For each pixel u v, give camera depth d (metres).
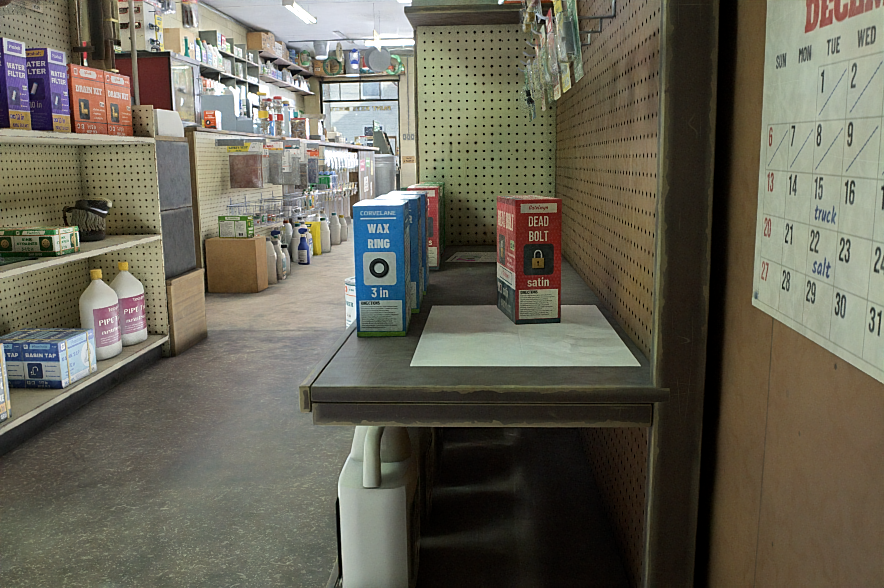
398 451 1.143
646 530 0.925
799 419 0.660
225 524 1.565
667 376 0.882
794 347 0.672
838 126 0.577
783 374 0.697
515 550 1.248
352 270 5.263
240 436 2.077
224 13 10.390
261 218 4.942
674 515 0.910
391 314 1.156
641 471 1.056
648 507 0.914
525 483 1.510
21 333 2.336
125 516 1.602
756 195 0.767
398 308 1.154
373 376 0.948
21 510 1.628
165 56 4.261
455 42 2.298
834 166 0.586
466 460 1.632
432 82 2.322
